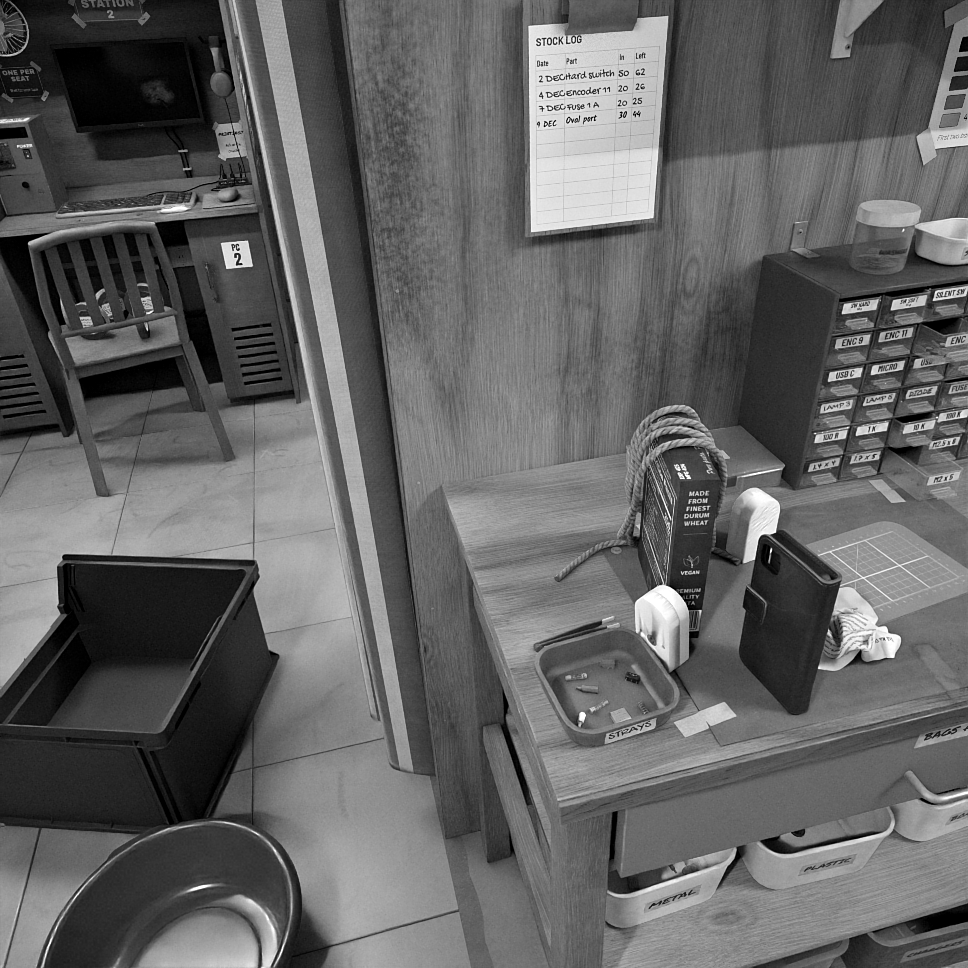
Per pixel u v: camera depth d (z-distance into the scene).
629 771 0.665
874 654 0.750
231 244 2.713
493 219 0.885
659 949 0.941
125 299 2.595
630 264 0.954
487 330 0.954
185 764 1.456
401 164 0.831
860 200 0.984
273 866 1.343
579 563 0.892
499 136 0.840
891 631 0.785
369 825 1.519
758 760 0.673
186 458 2.726
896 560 0.872
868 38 0.881
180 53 2.780
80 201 2.692
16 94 2.801
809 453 0.991
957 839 1.041
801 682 0.682
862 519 0.941
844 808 0.772
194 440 2.832
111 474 2.659
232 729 1.654
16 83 2.786
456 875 1.427
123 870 1.346
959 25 0.897
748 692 0.728
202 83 2.918
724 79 0.866
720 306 1.015
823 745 0.685
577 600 0.846
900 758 0.747
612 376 1.031
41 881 1.457
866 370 0.928
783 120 0.906
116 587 1.801
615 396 1.049
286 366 2.990
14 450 2.828
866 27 0.874
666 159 0.897
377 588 1.242
